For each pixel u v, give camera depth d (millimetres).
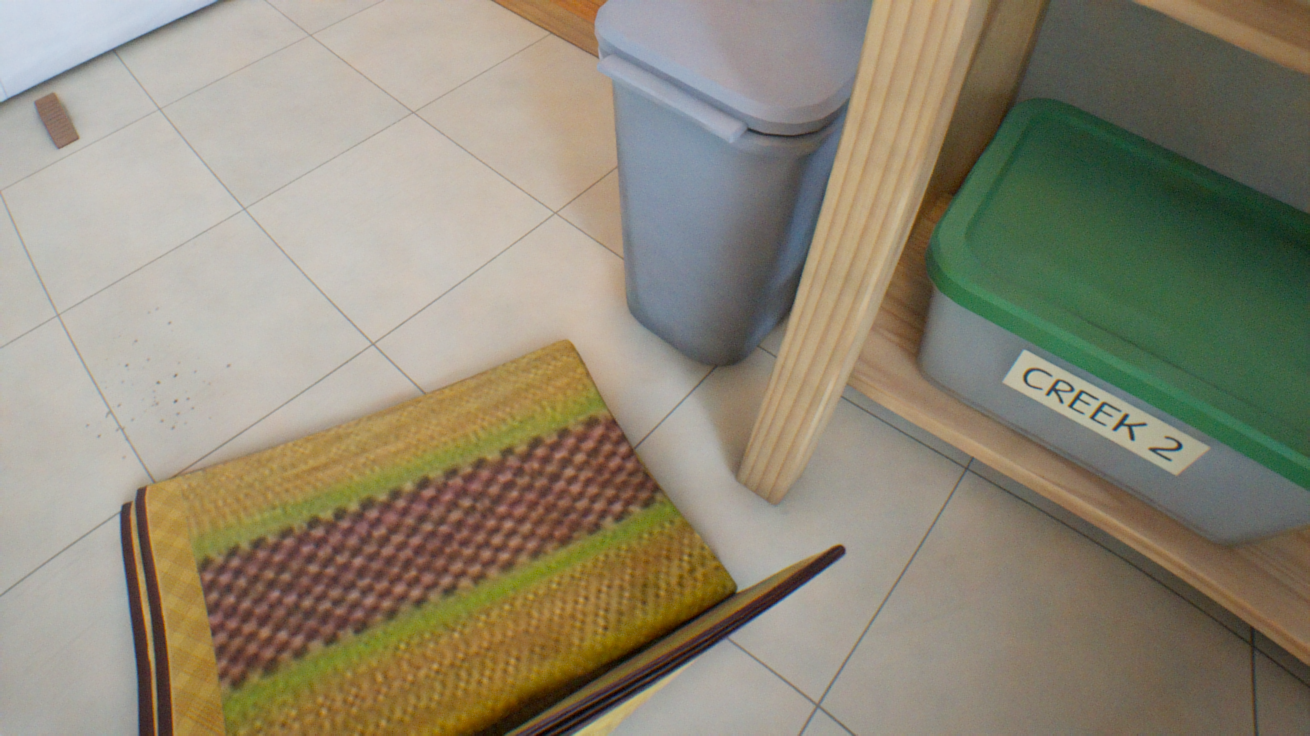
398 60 1376
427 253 1021
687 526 678
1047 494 545
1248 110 669
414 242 1036
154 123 1209
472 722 515
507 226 1066
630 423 818
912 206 512
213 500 675
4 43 1186
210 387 820
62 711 526
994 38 743
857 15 740
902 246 553
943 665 571
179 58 1361
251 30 1442
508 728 531
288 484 701
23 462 699
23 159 1111
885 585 641
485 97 1297
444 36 1440
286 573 620
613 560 648
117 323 878
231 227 1037
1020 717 534
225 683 528
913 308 712
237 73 1331
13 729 516
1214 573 467
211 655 546
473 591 619
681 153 727
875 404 826
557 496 714
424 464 737
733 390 852
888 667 573
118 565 625
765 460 701
